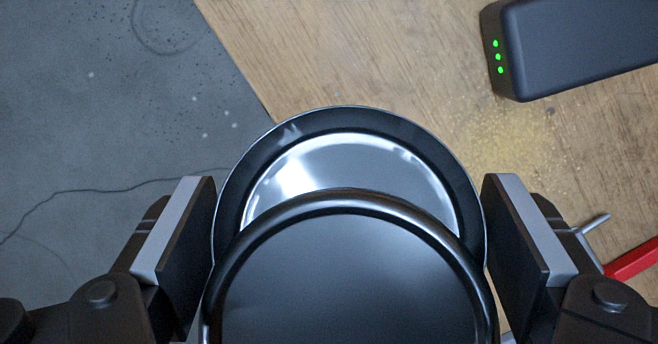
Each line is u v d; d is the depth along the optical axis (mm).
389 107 359
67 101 1225
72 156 1280
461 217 124
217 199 119
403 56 345
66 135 1258
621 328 66
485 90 355
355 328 99
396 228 98
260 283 101
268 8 331
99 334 69
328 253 99
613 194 388
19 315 73
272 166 134
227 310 101
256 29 336
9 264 1398
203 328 100
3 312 74
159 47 1181
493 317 95
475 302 96
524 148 371
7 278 1415
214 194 116
